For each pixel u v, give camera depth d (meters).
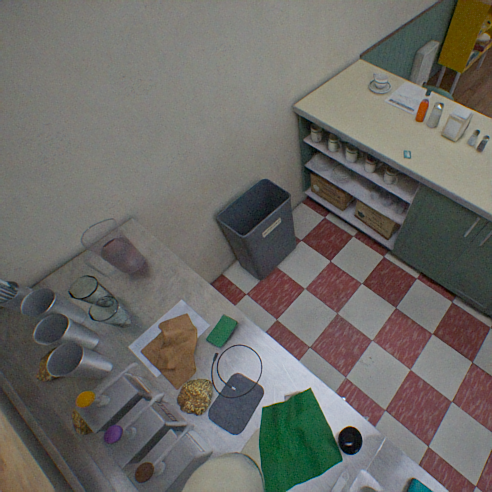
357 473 0.916
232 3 1.180
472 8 2.728
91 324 1.112
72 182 1.088
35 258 1.135
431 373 1.936
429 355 1.992
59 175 1.043
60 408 0.974
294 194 2.430
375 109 1.793
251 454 0.897
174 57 1.123
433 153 1.620
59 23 0.835
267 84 1.554
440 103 1.621
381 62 2.340
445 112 1.803
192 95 1.263
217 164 1.592
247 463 0.515
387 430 1.769
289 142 1.984
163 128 1.244
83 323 1.113
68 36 0.864
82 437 0.938
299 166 2.250
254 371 1.050
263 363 1.065
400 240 2.071
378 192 2.096
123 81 1.036
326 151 1.988
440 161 1.592
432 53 2.845
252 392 1.013
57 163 1.018
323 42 1.707
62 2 0.817
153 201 1.406
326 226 2.481
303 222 2.493
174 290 1.189
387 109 1.797
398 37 2.331
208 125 1.410
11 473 0.420
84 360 0.901
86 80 0.954
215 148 1.520
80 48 0.900
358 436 0.926
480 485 1.653
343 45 1.862
